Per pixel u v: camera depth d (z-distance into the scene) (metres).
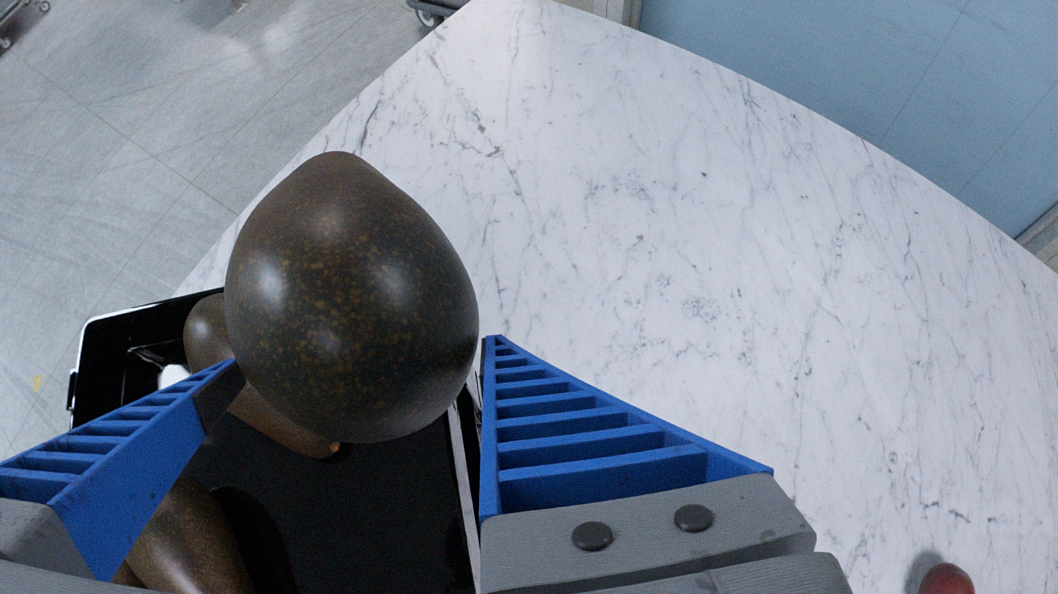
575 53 0.756
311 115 1.703
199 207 1.557
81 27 2.347
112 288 1.439
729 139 0.672
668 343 0.552
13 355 1.341
